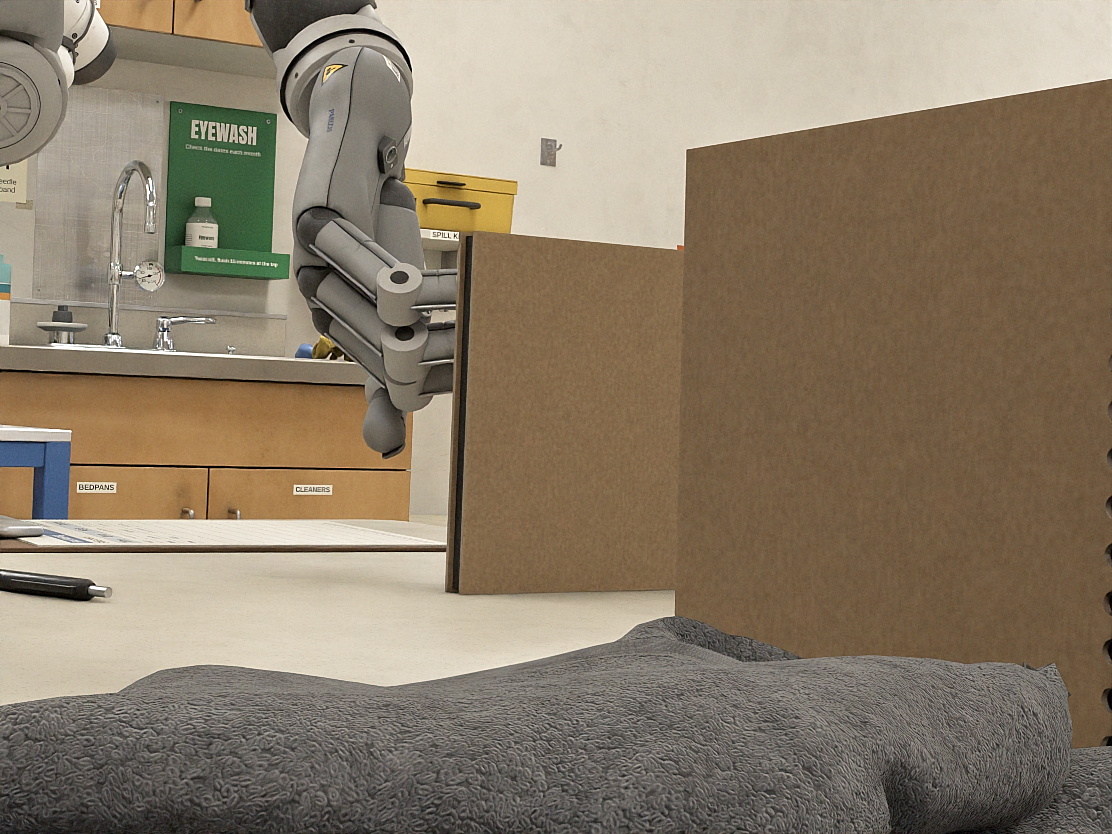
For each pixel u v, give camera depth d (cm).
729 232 65.1
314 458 343.0
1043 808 42.6
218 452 333.2
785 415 62.5
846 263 60.5
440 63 422.6
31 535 123.8
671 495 110.0
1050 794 42.1
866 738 36.0
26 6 152.1
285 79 128.1
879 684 38.7
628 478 108.3
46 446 267.2
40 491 268.0
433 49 421.6
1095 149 52.8
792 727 35.4
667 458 109.8
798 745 35.0
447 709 34.0
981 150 56.1
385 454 120.7
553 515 105.7
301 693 34.0
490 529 103.5
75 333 378.3
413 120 419.4
